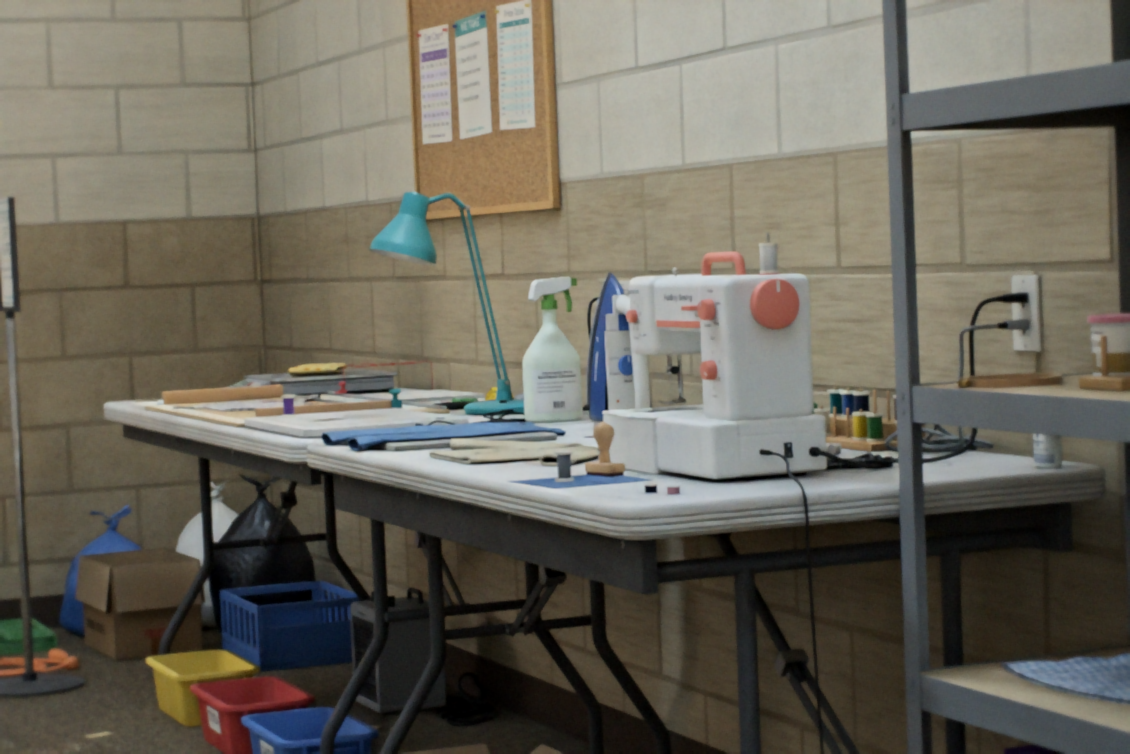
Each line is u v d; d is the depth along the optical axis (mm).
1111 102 2760
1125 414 2771
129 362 7551
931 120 3125
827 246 4246
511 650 5814
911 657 3247
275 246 7527
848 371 4200
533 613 4576
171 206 7582
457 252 5998
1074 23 3515
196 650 6903
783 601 4482
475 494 3685
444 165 6011
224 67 7629
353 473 4263
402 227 5044
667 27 4797
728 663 4711
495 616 5901
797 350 3480
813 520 3268
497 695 5911
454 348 6062
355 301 6799
